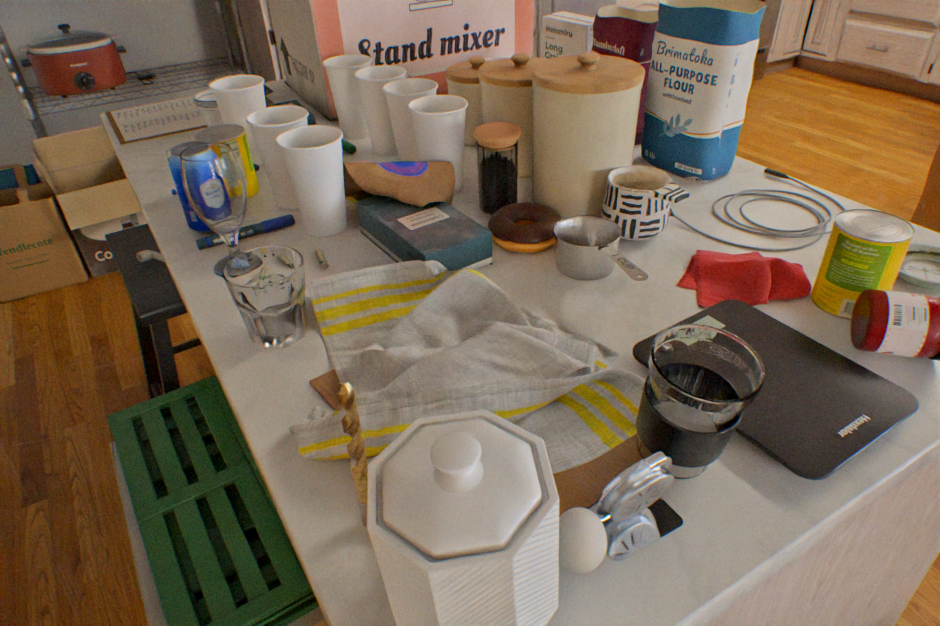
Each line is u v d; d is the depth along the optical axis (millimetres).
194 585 1039
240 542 1080
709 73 959
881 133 3608
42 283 2544
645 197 858
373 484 410
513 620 405
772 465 578
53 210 2439
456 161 1015
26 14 2744
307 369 706
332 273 865
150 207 1047
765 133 3671
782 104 4050
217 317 792
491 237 845
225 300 821
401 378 643
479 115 1174
